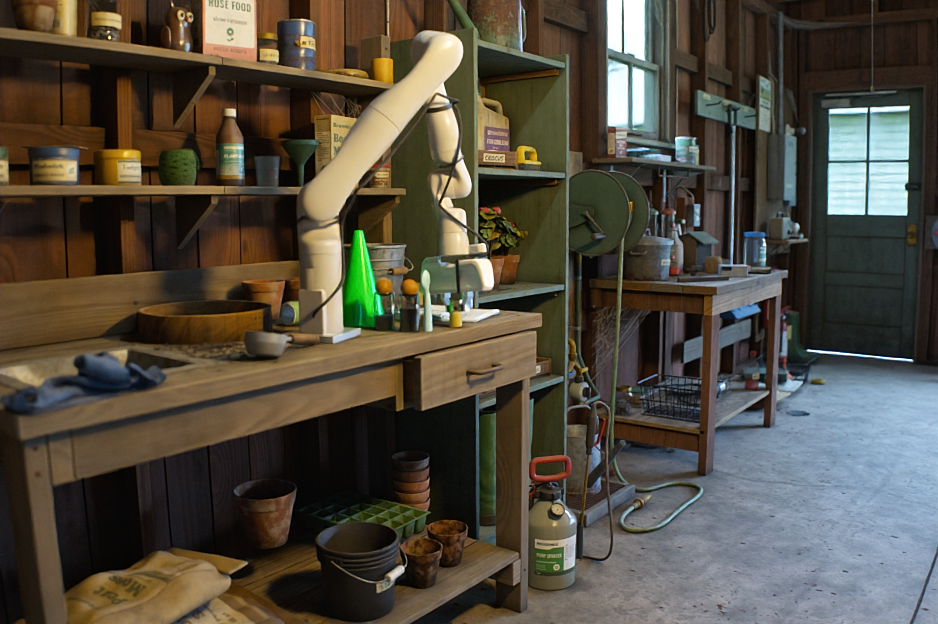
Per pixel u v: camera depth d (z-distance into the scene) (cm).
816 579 240.2
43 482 115.0
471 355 190.3
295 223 237.6
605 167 371.4
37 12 150.4
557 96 273.0
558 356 282.6
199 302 197.1
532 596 236.0
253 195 208.3
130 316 186.1
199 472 217.5
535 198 282.3
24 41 146.8
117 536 197.9
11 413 110.6
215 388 136.2
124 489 196.3
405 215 250.6
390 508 230.3
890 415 431.7
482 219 258.1
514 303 291.9
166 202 204.4
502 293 249.9
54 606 116.7
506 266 276.7
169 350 162.9
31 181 155.7
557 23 342.7
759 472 344.1
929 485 318.4
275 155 225.9
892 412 437.9
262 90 226.3
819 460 357.7
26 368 146.0
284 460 241.9
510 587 226.8
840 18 580.6
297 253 238.2
